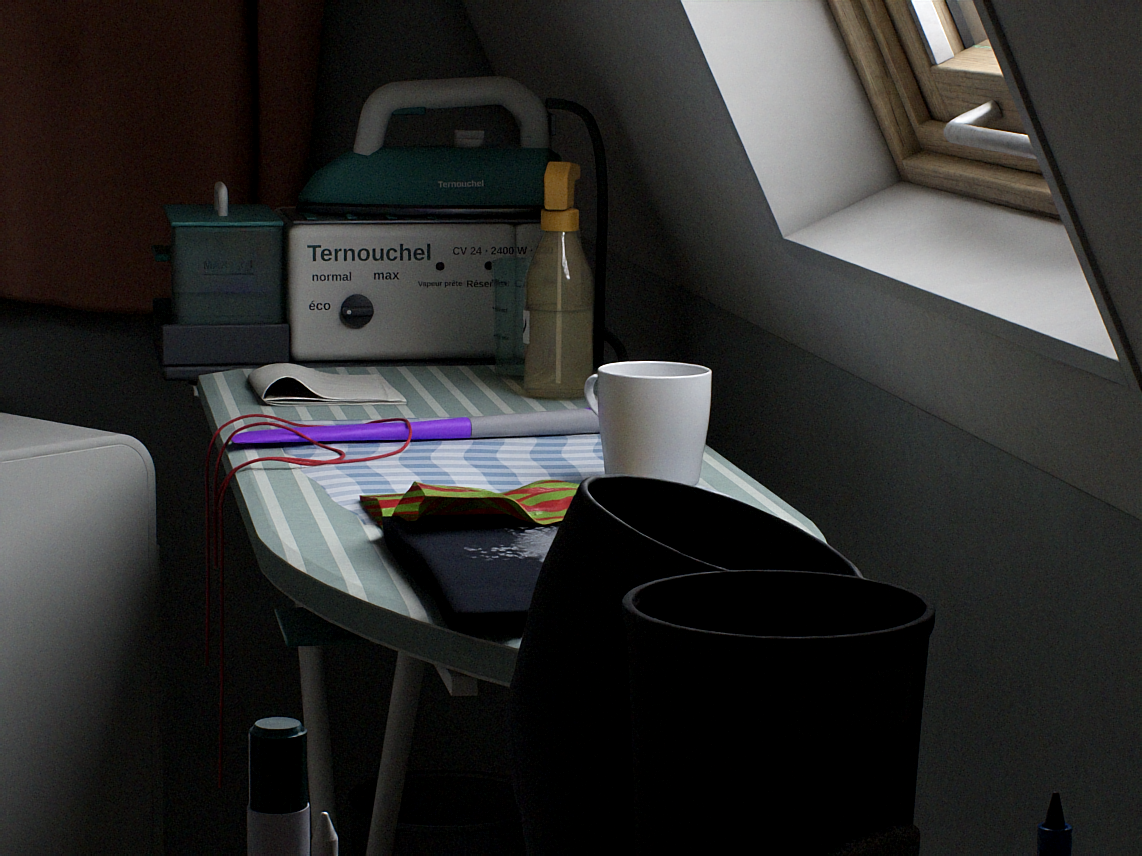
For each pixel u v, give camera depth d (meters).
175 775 3.724
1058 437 1.844
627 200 3.090
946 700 2.138
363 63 3.618
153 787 2.556
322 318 2.779
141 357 3.627
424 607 1.715
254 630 3.712
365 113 2.832
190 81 3.509
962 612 2.096
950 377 2.050
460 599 1.661
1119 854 1.794
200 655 3.704
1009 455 1.986
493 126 3.662
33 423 2.530
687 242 2.849
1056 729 1.903
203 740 3.723
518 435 2.336
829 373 2.443
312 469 2.178
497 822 3.352
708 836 1.189
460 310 2.803
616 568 1.350
